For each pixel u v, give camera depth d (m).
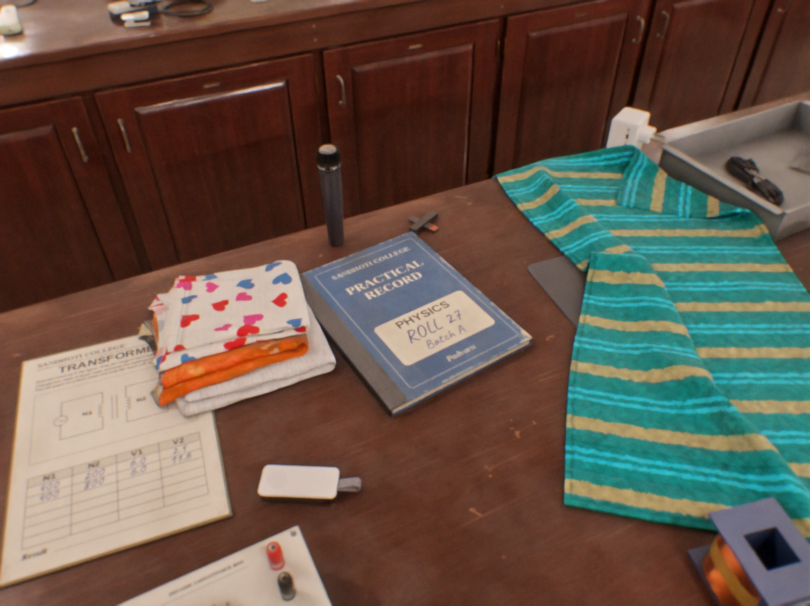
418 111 2.167
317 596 0.520
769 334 0.825
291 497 0.654
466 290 0.883
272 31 1.818
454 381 0.774
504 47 2.165
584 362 0.794
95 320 0.864
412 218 1.026
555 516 0.644
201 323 0.815
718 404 0.705
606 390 0.760
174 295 0.871
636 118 1.088
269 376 0.762
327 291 0.884
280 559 0.529
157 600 0.519
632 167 1.102
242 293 0.865
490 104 2.282
